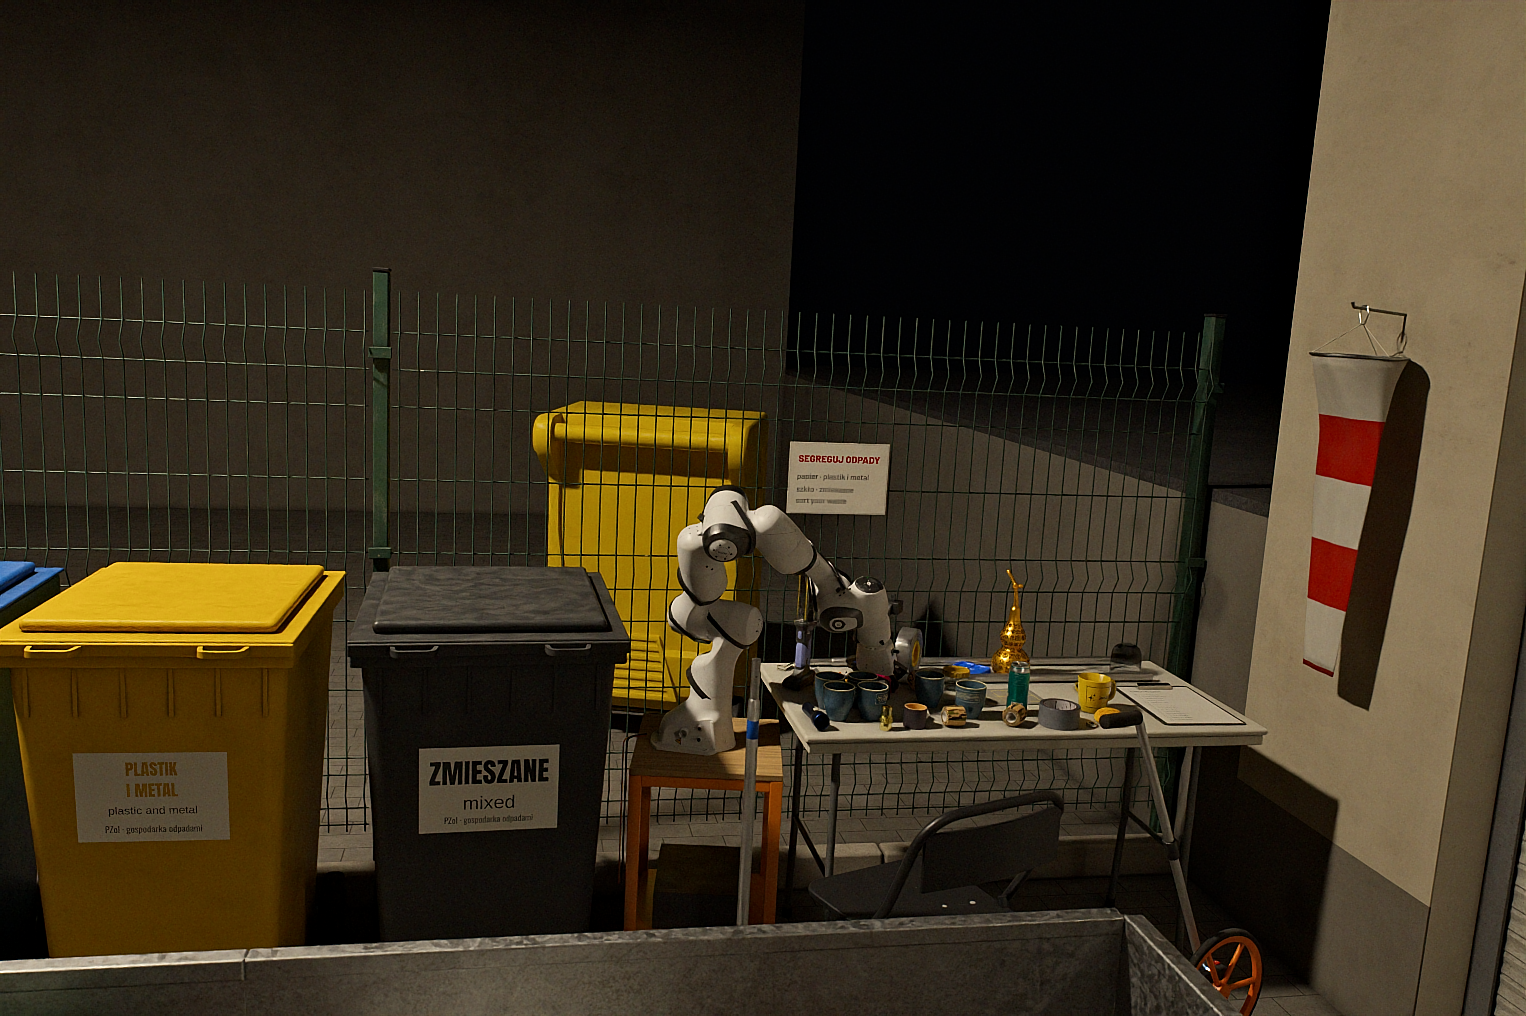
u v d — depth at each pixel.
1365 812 3.104
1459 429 2.819
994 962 1.810
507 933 2.774
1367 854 3.094
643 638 4.788
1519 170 2.663
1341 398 2.968
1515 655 2.807
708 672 3.113
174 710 2.519
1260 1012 3.162
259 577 2.910
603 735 2.727
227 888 2.623
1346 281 3.215
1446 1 2.884
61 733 2.494
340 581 3.050
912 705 3.015
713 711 3.129
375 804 2.649
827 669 3.439
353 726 4.879
